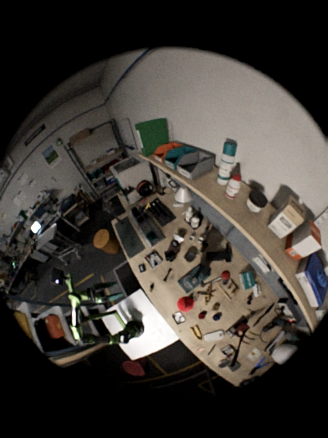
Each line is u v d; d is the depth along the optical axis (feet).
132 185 3.918
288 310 1.012
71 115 2.712
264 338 1.070
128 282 5.160
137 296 2.614
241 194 1.286
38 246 3.592
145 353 1.609
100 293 1.212
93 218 8.002
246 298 1.897
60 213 5.450
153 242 3.000
